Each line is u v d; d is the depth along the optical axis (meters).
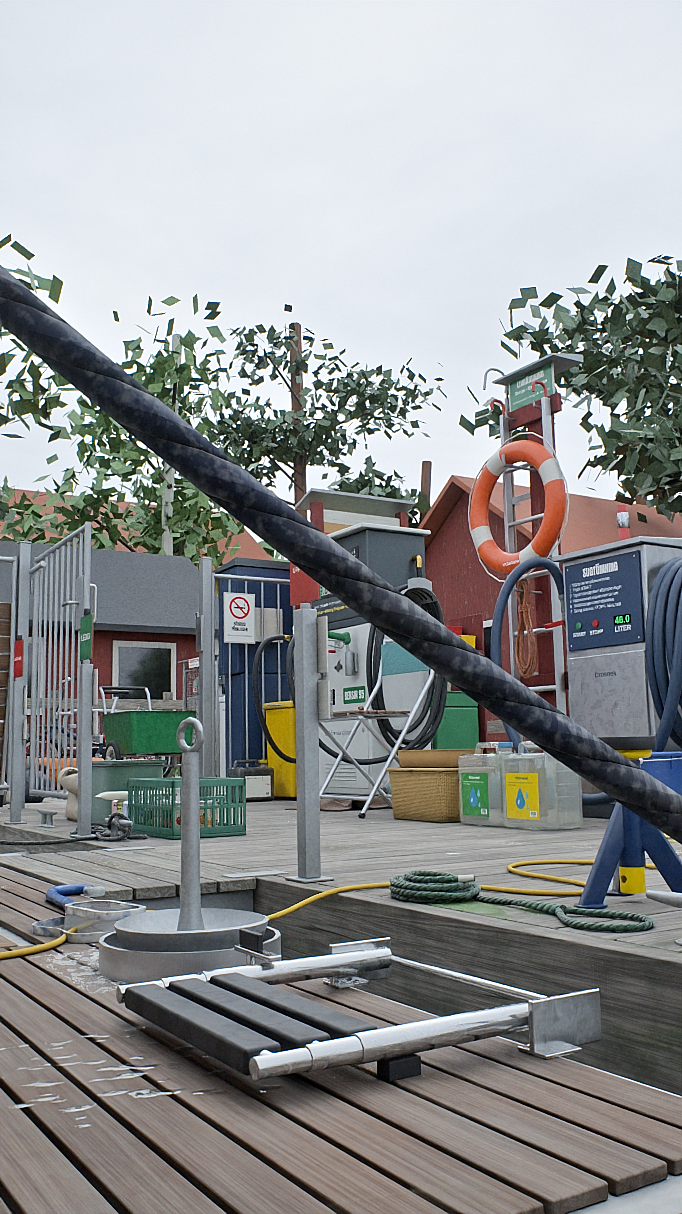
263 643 5.808
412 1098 0.857
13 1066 0.960
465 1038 0.946
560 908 1.772
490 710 0.320
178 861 2.825
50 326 0.295
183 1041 1.040
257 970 1.195
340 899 2.113
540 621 4.923
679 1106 0.821
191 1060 0.990
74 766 8.827
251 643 6.609
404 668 4.964
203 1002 1.050
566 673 4.718
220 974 1.159
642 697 4.015
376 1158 0.730
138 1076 0.927
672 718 3.759
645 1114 0.810
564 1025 0.991
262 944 1.232
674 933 1.588
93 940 1.601
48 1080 0.918
